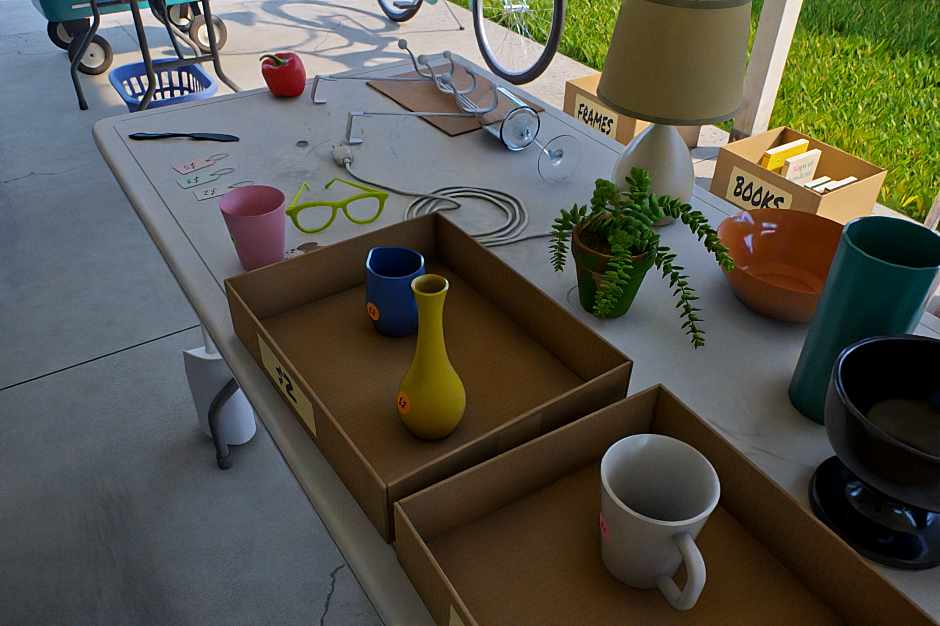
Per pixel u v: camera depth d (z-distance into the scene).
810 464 0.733
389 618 0.601
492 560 0.634
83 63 3.438
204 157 1.222
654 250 0.832
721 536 0.657
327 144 1.272
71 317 2.076
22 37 3.894
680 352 0.862
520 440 0.686
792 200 2.347
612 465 0.608
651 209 0.830
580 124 1.359
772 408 0.793
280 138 1.287
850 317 0.695
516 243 1.038
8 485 1.617
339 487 0.699
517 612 0.597
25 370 1.903
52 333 2.020
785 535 0.622
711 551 0.645
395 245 0.943
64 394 1.838
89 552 1.491
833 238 0.955
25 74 3.489
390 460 0.718
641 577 0.601
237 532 1.535
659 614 0.598
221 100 1.412
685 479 0.615
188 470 1.659
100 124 1.317
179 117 1.347
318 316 0.891
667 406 0.706
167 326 2.054
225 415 1.644
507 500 0.675
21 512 1.562
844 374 0.655
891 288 0.660
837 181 2.556
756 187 2.445
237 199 0.958
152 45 3.839
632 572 0.600
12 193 2.612
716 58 0.900
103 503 1.585
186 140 1.273
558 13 3.110
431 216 0.952
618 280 0.823
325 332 0.868
